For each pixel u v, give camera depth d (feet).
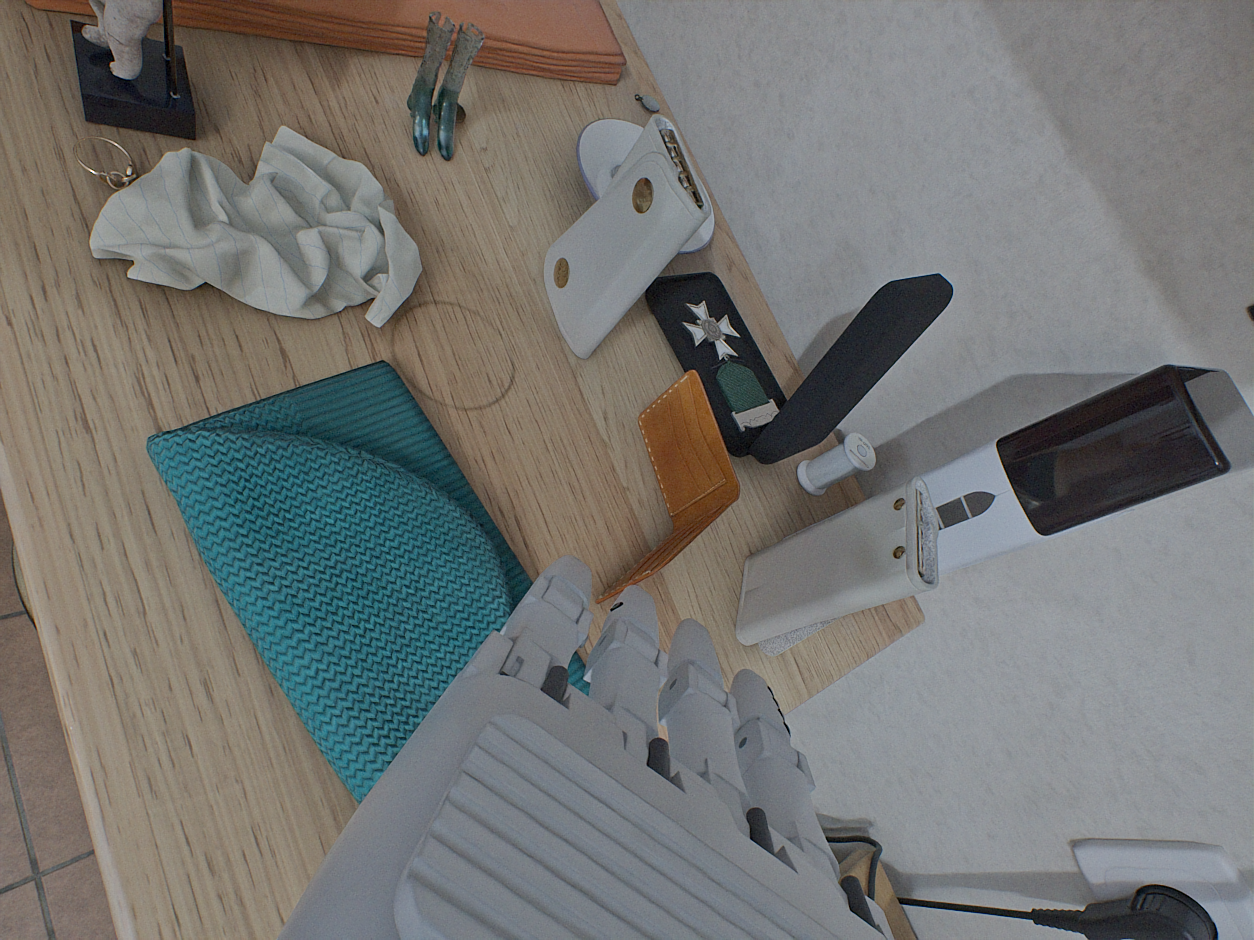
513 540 1.029
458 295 1.151
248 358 0.920
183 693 0.742
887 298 1.004
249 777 0.745
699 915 0.203
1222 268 1.052
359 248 0.998
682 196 0.948
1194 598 1.175
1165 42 1.045
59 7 0.958
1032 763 1.466
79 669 0.704
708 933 0.201
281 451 0.833
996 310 1.318
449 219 1.204
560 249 1.201
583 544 1.094
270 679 0.791
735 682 0.589
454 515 0.917
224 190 0.954
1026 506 0.949
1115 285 1.162
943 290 1.083
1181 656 1.209
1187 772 1.243
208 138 1.013
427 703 0.819
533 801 0.197
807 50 1.499
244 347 0.923
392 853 0.180
